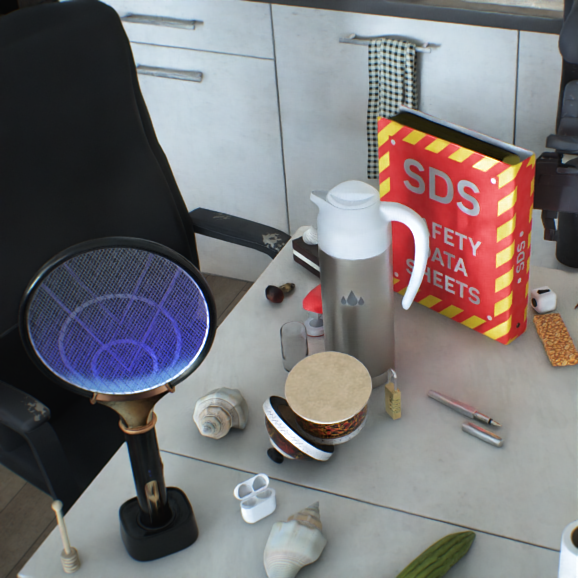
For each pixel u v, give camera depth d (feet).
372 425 5.399
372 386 5.604
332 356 5.213
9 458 6.543
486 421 5.360
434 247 5.918
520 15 8.164
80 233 6.649
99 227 6.763
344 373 5.148
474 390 5.584
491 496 4.987
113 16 6.597
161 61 9.607
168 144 10.053
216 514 4.959
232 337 6.013
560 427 5.340
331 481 5.100
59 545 4.845
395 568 4.672
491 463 5.158
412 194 5.857
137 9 9.417
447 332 5.981
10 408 5.732
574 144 5.551
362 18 8.708
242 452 5.278
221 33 9.242
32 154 6.398
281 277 6.464
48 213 6.501
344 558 4.726
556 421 5.375
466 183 5.557
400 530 4.842
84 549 4.821
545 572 4.625
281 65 9.195
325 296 5.399
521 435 5.304
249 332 6.044
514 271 5.647
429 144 5.615
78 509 5.015
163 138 10.038
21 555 8.087
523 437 5.292
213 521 4.926
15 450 6.543
